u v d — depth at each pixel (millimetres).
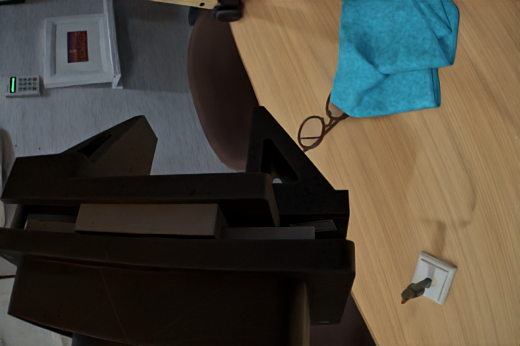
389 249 444
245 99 923
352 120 477
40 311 80
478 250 346
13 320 910
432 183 391
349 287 84
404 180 421
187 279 80
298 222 113
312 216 109
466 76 342
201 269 78
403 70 386
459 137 358
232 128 862
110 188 93
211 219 86
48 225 99
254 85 638
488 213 335
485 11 308
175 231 86
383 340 454
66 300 81
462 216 361
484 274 339
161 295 79
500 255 324
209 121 860
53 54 1407
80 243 85
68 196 94
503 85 308
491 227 333
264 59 610
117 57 1504
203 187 88
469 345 349
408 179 417
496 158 324
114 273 84
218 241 80
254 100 933
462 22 334
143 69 1686
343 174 498
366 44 420
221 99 896
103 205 93
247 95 931
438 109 376
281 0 562
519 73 291
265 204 87
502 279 321
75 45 1477
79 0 1636
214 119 866
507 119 310
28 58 1361
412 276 417
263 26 605
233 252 78
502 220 322
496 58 310
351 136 481
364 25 419
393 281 440
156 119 1615
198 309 76
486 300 335
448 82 361
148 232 87
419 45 364
